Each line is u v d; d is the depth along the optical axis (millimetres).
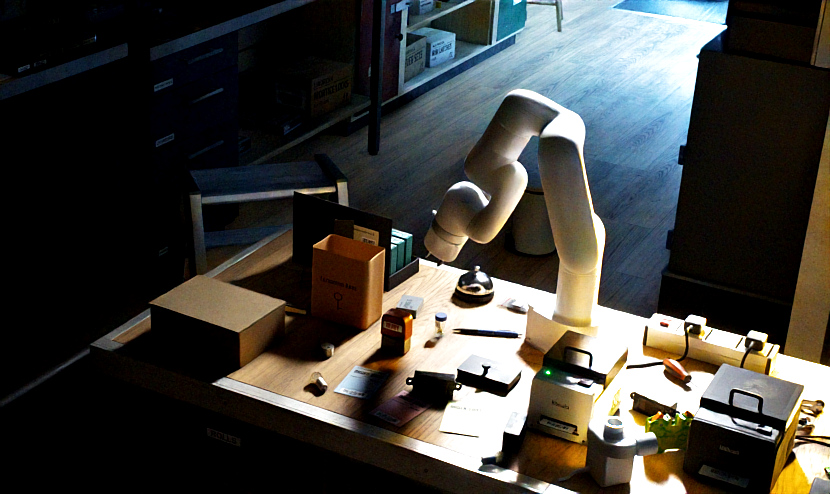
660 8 8666
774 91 3902
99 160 4307
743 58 3911
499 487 2211
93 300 4437
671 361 2555
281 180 3548
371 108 5848
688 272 4221
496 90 6903
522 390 2474
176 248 3657
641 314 4633
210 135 4700
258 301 2572
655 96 6947
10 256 4552
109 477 2758
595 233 2407
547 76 7177
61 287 4236
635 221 5395
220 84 4683
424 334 2654
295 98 5557
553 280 4846
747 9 3873
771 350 2605
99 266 4469
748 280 4137
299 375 2481
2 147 4487
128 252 4601
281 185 3516
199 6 4727
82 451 2653
